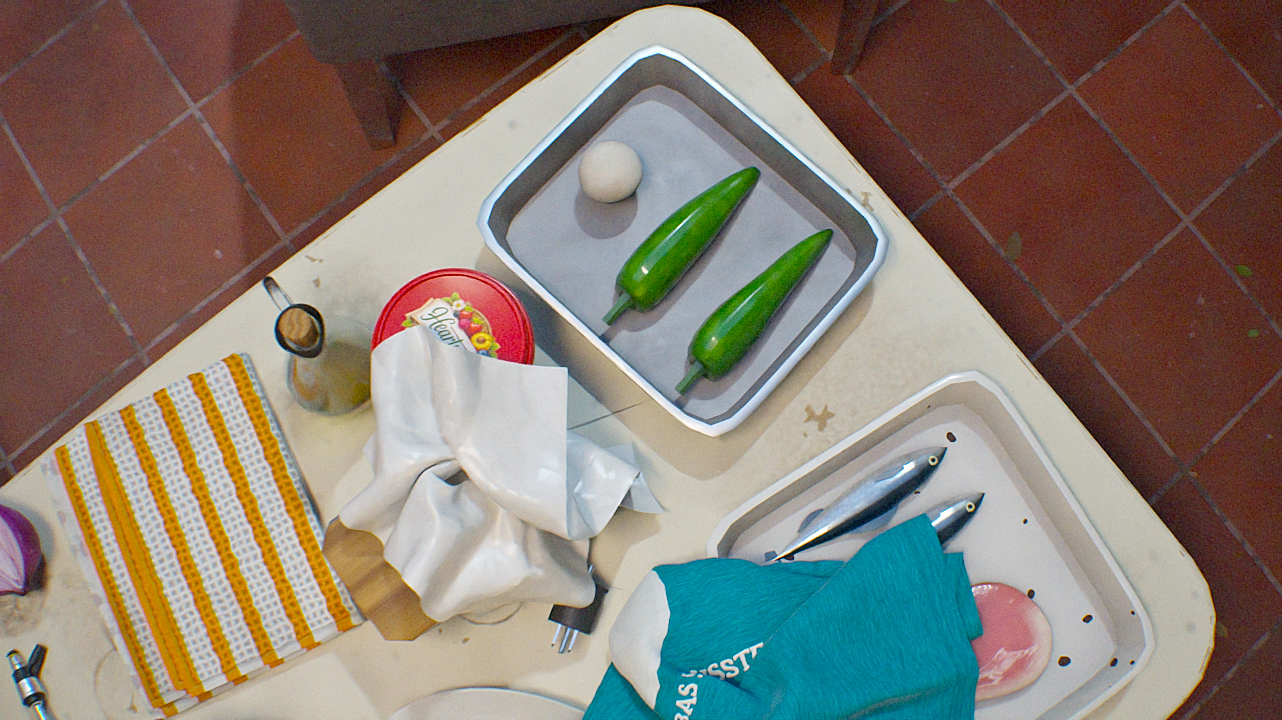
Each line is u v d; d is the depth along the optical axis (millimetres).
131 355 1732
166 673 950
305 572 970
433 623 893
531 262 1058
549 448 886
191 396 1002
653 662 922
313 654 972
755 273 1064
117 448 988
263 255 1779
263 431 998
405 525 868
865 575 959
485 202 1032
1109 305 1815
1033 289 1817
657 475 1022
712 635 939
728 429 994
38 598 968
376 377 896
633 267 1021
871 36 1908
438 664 975
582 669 980
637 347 1044
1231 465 1762
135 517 975
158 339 1741
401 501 879
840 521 1003
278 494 984
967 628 972
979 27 1920
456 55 1870
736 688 914
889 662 946
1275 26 1953
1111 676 969
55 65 1841
